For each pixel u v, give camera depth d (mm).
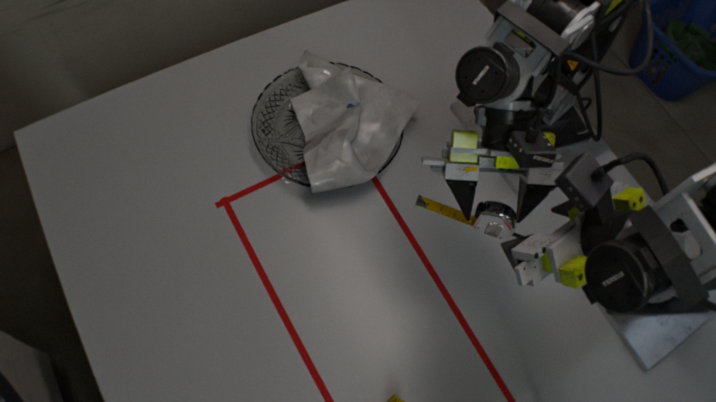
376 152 997
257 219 944
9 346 949
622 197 571
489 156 709
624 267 427
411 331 875
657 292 433
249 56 1106
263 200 961
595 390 850
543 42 566
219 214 942
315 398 816
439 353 862
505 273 933
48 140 983
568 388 849
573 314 907
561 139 1040
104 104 1028
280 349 846
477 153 682
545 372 859
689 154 1976
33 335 1496
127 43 1690
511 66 581
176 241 914
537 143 609
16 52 1485
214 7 1761
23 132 987
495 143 667
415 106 1021
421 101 1086
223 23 1842
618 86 2099
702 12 2194
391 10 1196
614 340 891
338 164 930
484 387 842
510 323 893
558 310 909
